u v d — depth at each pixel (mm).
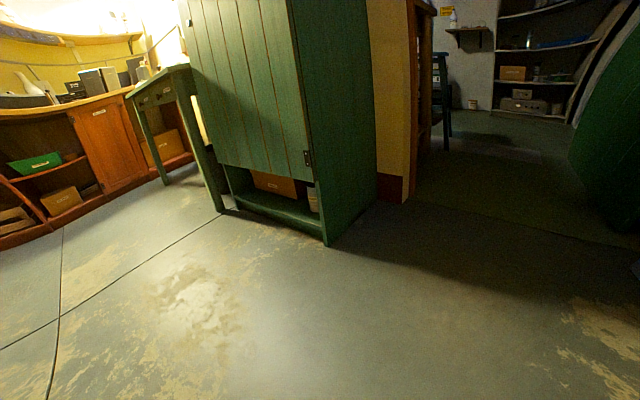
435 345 526
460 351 496
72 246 1180
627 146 728
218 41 722
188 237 1101
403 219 991
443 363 482
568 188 978
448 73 2710
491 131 1883
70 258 1066
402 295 674
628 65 857
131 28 1836
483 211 948
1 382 548
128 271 924
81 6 1555
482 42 2279
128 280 873
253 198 1155
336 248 899
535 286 589
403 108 879
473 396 403
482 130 1928
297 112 666
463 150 1563
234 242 1019
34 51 1445
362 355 541
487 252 750
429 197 1108
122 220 1380
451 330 549
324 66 670
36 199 1423
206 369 544
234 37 670
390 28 752
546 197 949
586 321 471
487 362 455
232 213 1242
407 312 623
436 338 541
